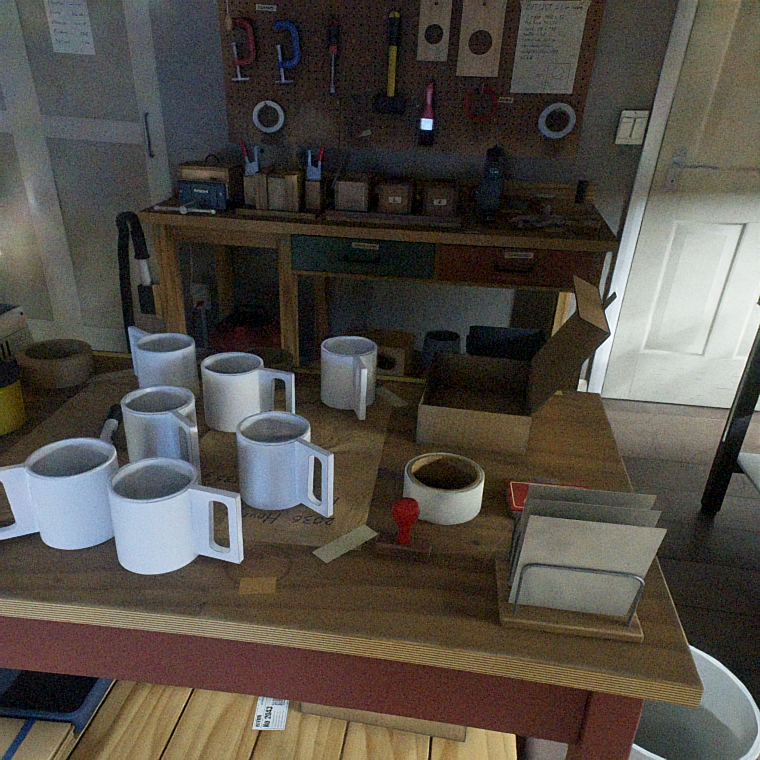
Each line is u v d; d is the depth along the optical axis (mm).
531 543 615
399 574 734
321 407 1072
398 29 2379
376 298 2912
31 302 3225
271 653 744
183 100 2653
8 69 2715
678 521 2213
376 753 1154
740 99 2414
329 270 2240
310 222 2172
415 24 2407
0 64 2747
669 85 2403
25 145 2842
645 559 611
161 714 1209
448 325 2924
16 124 2844
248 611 681
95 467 801
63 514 734
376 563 748
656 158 2522
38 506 738
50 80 2718
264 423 856
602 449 985
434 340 2662
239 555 724
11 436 970
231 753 1149
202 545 733
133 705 1224
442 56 2424
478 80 2458
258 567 737
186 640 752
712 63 2373
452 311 2893
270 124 2622
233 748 1156
